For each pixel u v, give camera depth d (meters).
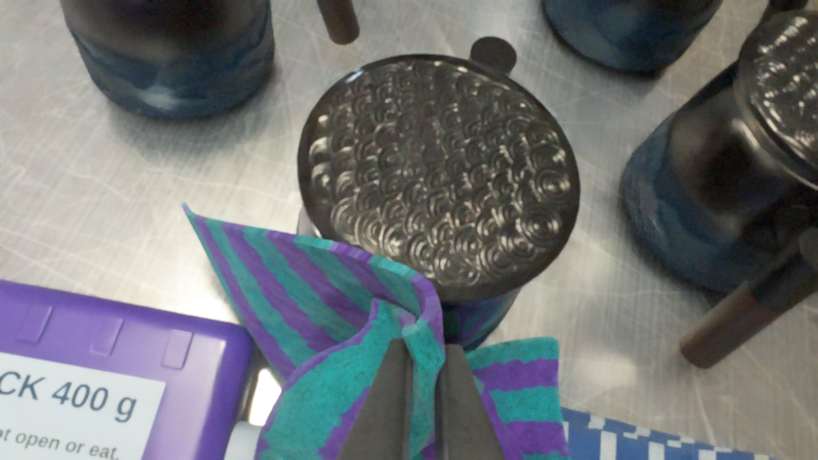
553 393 0.237
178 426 0.194
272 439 0.132
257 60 0.273
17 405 0.190
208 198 0.270
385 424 0.095
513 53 0.216
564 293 0.272
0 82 0.284
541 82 0.329
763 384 0.264
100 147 0.275
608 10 0.299
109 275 0.248
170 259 0.254
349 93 0.181
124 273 0.249
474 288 0.157
